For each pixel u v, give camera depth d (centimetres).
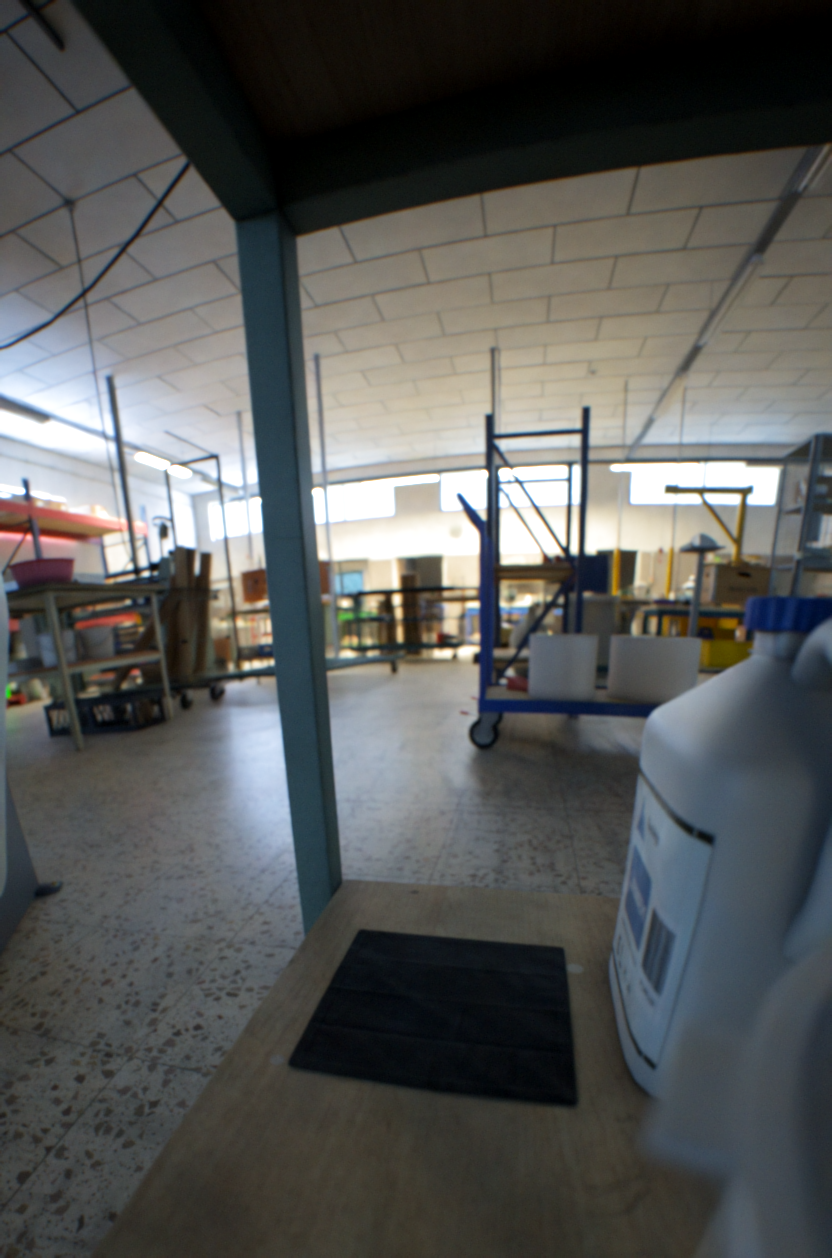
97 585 272.0
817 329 497.9
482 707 207.7
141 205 331.1
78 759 265.7
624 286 455.3
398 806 157.4
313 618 48.5
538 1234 25.1
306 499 44.1
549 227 378.5
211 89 23.5
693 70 24.0
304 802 56.3
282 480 42.4
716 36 22.8
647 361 608.3
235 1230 26.3
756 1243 5.8
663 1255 23.3
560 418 820.3
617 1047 36.5
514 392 721.2
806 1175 6.6
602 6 21.7
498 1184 28.0
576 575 253.2
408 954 48.6
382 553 1164.0
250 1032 40.5
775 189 319.4
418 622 796.8
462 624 757.0
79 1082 66.0
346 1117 32.9
